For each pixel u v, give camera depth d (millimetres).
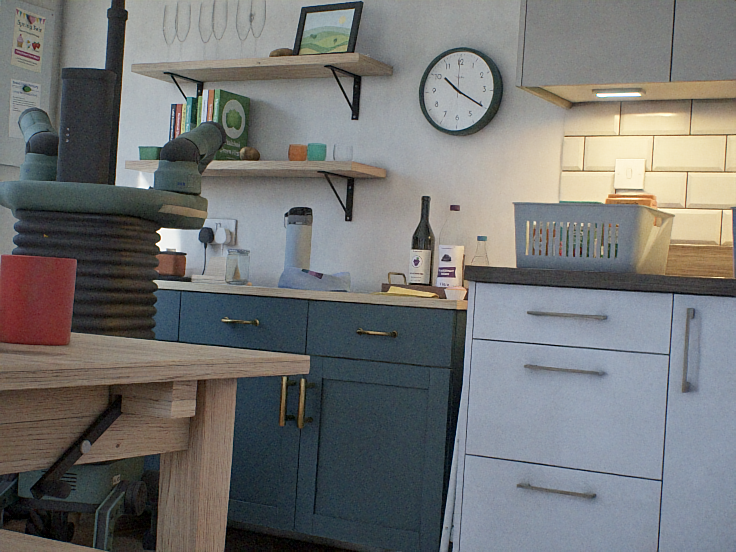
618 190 3463
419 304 3294
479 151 3691
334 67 3765
